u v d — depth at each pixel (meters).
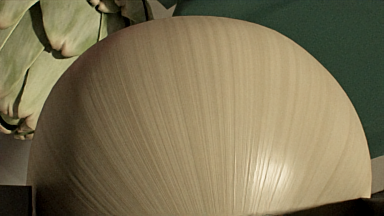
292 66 0.126
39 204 0.129
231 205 0.112
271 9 0.272
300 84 0.124
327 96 0.128
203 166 0.113
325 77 0.132
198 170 0.113
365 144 0.137
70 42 0.304
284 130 0.118
